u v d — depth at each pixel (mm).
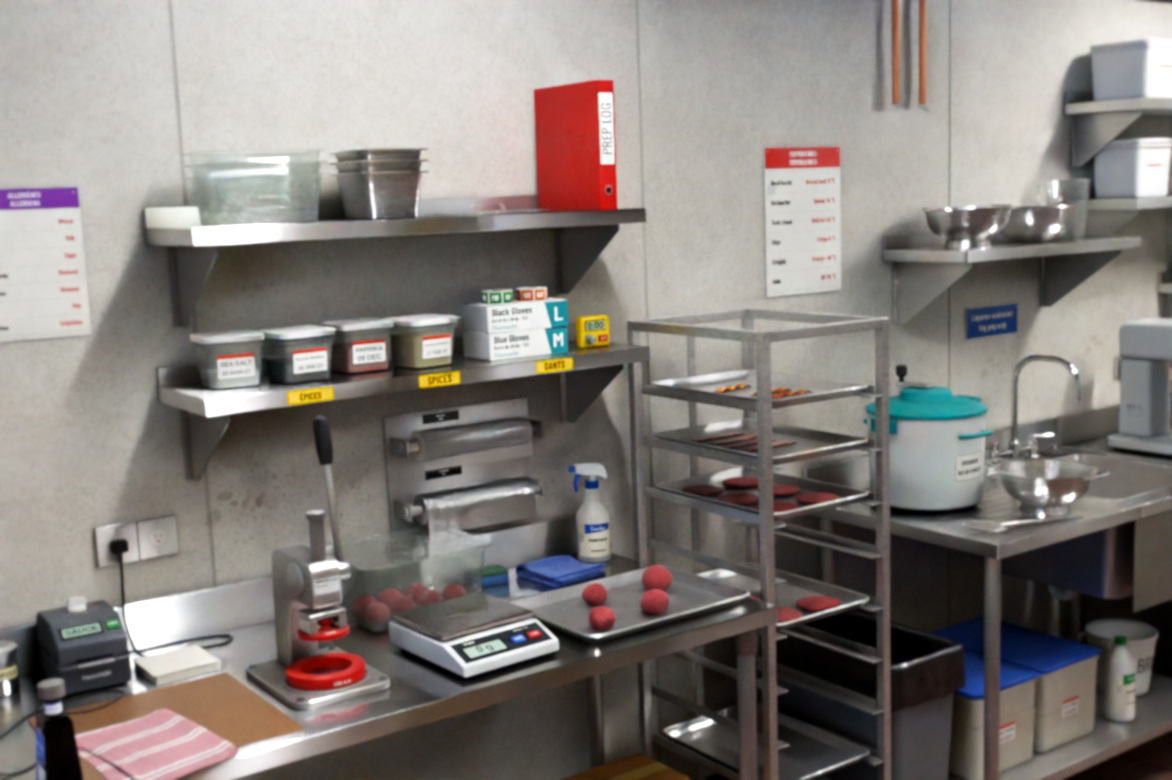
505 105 3283
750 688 3026
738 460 3155
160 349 2848
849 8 3927
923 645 3619
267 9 2914
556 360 3098
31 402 2707
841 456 4084
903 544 4288
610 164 3135
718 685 3878
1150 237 4921
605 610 2862
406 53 3116
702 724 3633
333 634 2544
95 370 2774
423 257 3191
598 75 3434
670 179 3601
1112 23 4667
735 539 3862
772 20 3758
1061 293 4520
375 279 3124
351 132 3055
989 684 3549
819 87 3887
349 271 3084
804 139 3872
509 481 3296
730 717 3685
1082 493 3695
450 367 2986
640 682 3531
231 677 2659
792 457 3131
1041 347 4607
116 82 2744
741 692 3030
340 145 3042
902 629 3683
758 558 3922
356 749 3211
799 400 3128
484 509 3236
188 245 2601
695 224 3666
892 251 4068
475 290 3283
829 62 3901
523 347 3126
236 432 2963
